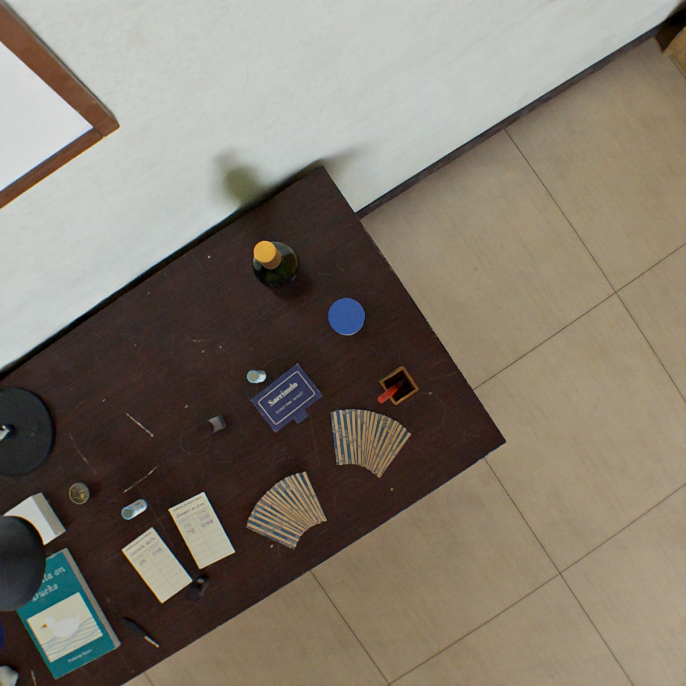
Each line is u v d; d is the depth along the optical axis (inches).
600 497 79.21
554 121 82.06
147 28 24.92
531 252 81.05
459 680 77.88
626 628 78.20
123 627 49.56
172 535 50.01
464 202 81.43
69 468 50.32
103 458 50.37
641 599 78.41
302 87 38.43
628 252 81.03
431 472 50.28
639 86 82.35
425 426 50.49
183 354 50.85
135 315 51.04
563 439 79.66
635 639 78.10
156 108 30.83
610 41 72.76
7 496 50.19
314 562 49.87
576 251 81.05
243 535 50.01
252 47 30.99
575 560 78.75
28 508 48.40
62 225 35.69
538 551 78.84
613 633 78.17
